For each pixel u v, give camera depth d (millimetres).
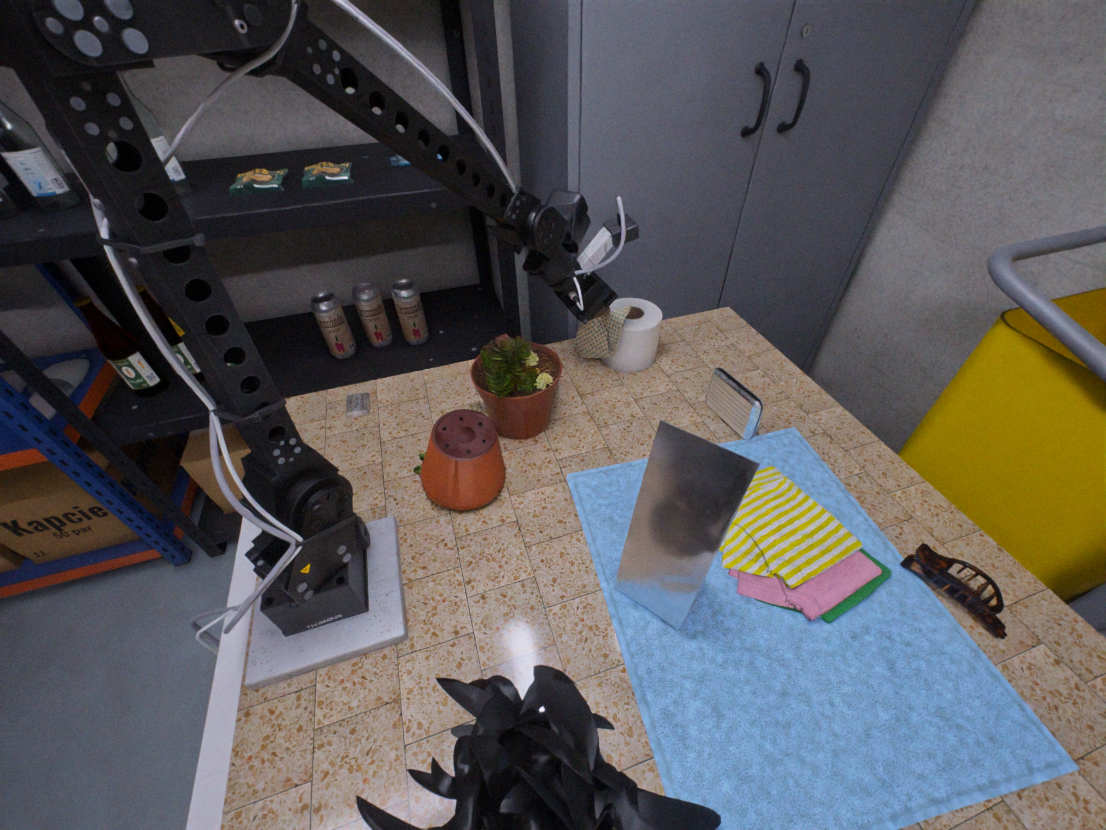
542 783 350
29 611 1287
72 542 1269
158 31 236
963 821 411
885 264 1347
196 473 1262
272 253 1281
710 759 443
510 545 614
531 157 1181
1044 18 919
